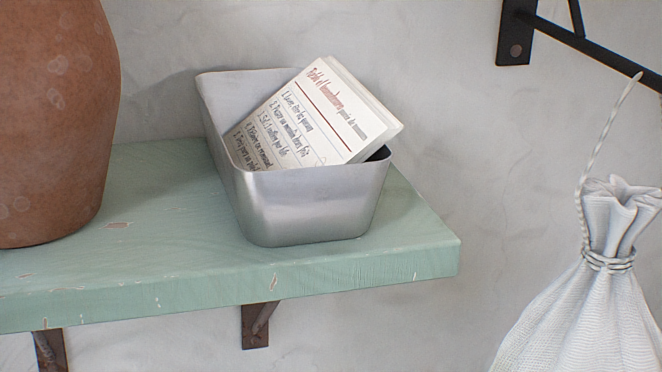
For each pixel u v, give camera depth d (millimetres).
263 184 390
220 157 449
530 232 679
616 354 495
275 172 387
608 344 495
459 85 596
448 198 639
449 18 570
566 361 493
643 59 634
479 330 712
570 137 647
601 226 487
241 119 538
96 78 386
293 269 409
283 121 491
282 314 643
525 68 606
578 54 614
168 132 548
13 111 358
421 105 595
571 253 703
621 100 450
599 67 625
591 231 489
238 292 405
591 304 491
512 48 588
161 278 390
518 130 629
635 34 621
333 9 543
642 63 635
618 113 650
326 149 436
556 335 507
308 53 552
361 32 556
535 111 626
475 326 708
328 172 396
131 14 507
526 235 679
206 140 548
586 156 660
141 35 514
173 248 414
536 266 698
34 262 397
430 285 673
